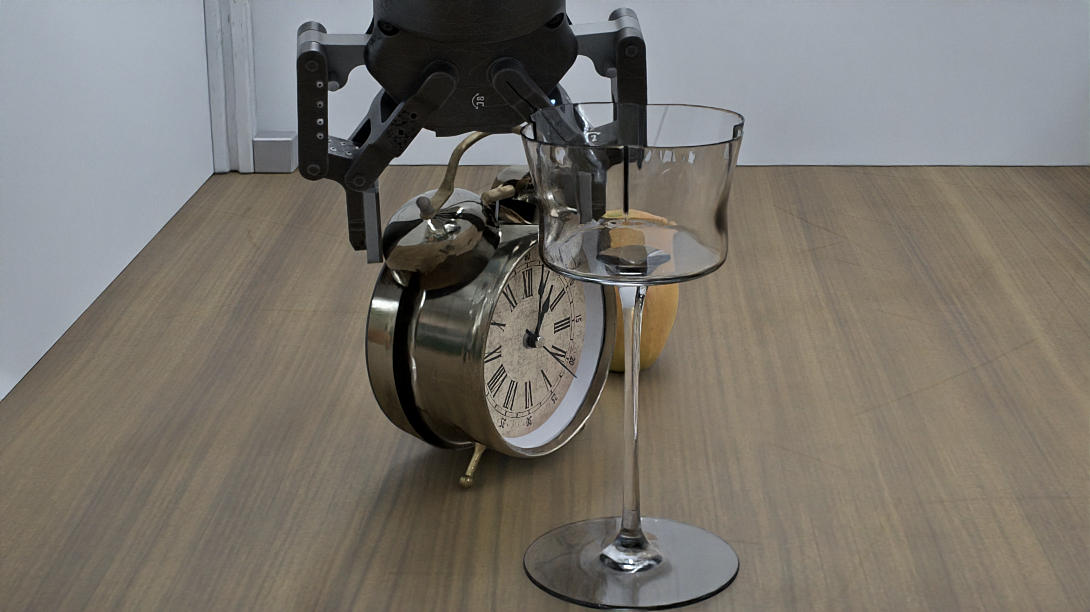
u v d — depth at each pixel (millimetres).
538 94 727
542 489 794
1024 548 732
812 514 766
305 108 726
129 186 1140
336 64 724
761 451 834
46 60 973
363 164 744
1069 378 926
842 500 780
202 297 1071
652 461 823
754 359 958
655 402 897
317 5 1367
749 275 1107
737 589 699
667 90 1375
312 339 995
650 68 1371
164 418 880
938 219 1232
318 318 1031
